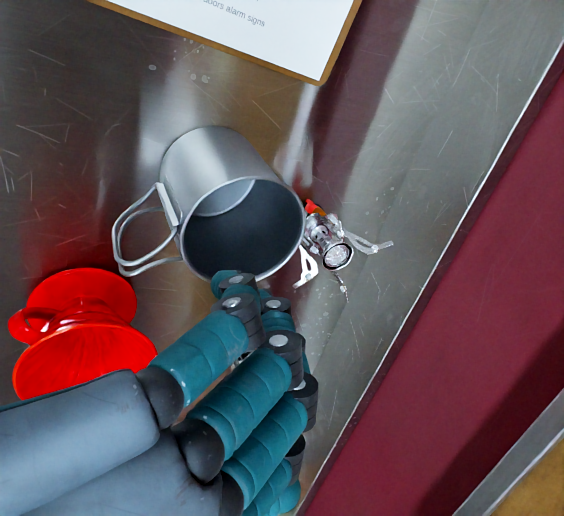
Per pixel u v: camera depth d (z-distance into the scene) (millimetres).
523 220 433
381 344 567
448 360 506
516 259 438
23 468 93
